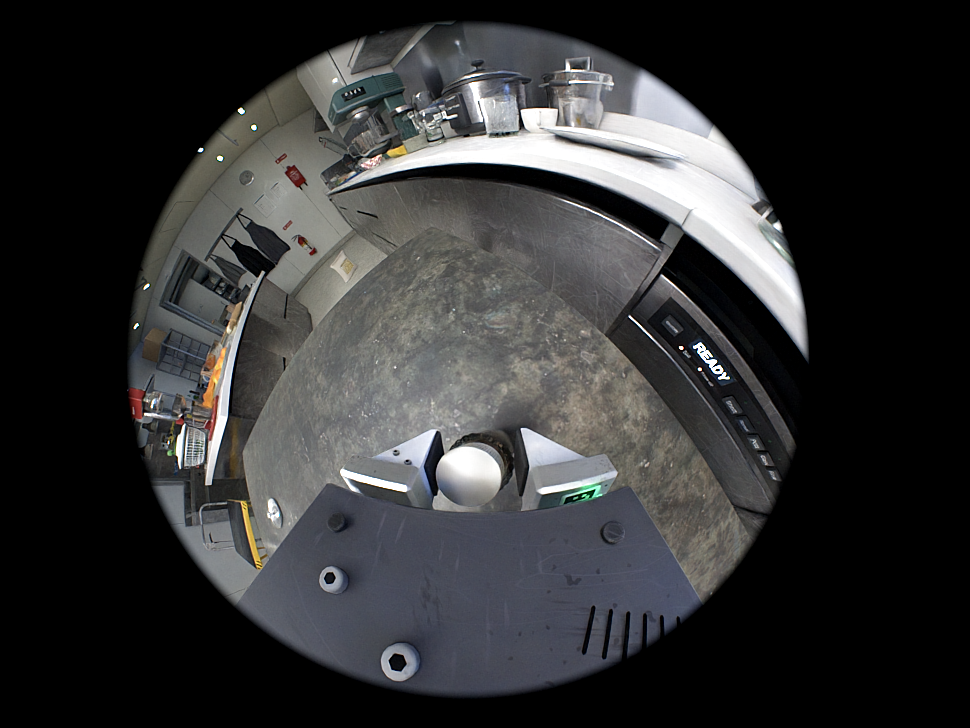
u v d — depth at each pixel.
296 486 0.220
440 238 0.339
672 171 0.071
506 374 0.213
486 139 0.212
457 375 0.226
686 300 0.109
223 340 0.725
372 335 0.283
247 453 0.302
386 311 0.294
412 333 0.263
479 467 0.063
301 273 2.073
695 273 0.102
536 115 0.158
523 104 0.190
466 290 0.268
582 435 0.168
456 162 0.186
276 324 0.996
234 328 0.617
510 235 0.276
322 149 0.951
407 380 0.239
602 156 0.093
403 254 0.349
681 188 0.054
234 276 1.146
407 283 0.307
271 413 0.310
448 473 0.065
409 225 0.565
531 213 0.201
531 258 0.286
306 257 1.970
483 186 0.212
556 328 0.217
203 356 1.130
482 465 0.063
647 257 0.115
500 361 0.220
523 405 0.196
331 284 1.841
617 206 0.119
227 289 2.377
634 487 0.125
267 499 0.223
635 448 0.142
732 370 0.077
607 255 0.160
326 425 0.248
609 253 0.156
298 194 1.210
